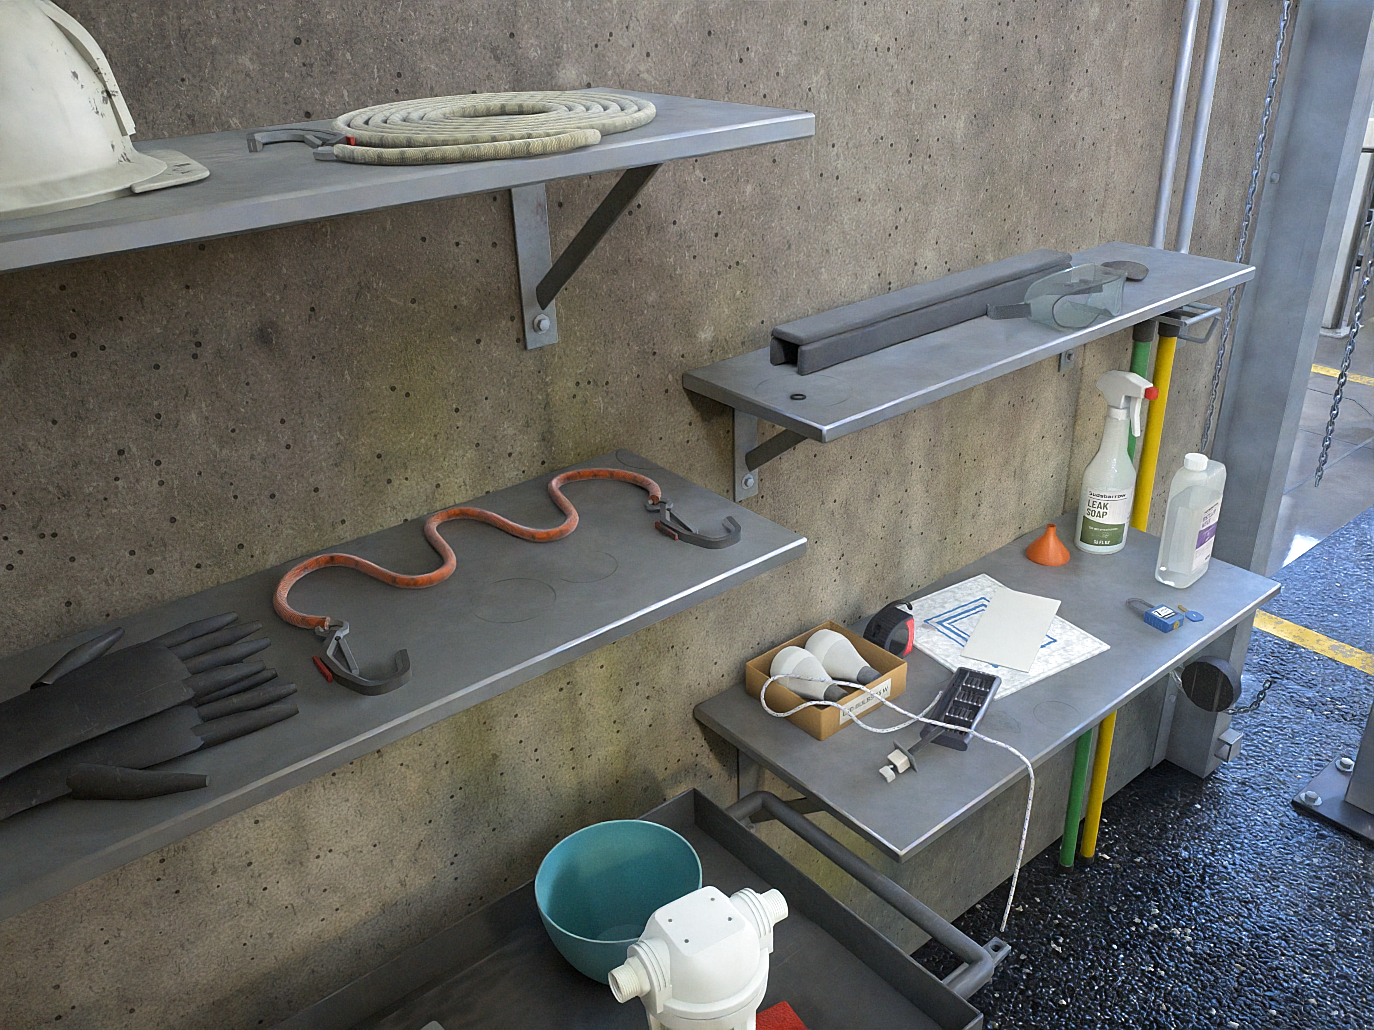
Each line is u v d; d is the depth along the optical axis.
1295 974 2.203
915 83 1.446
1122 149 1.795
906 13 1.395
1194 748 2.709
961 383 1.317
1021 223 1.690
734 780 1.694
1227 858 2.482
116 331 0.940
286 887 1.237
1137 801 2.652
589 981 1.258
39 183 0.656
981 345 1.410
